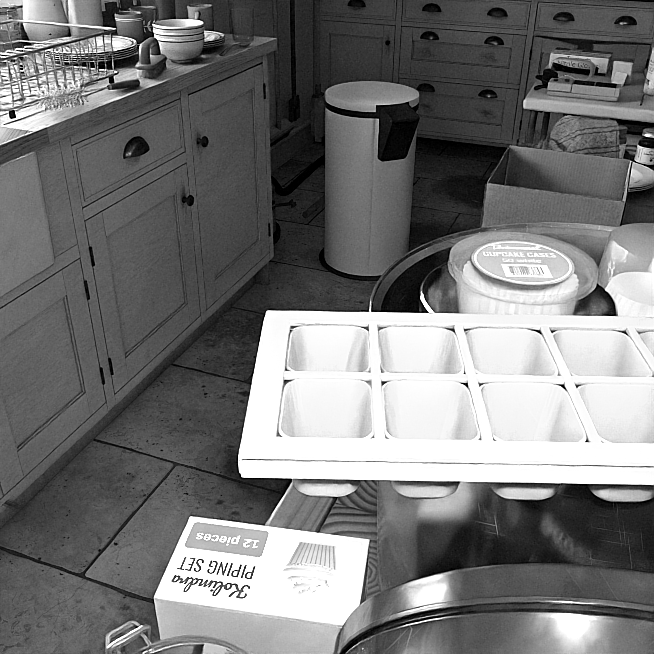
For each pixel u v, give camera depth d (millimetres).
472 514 378
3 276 1501
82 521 1818
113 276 1909
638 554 343
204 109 2151
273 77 3845
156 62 1901
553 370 325
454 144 4483
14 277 1531
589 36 3697
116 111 1721
